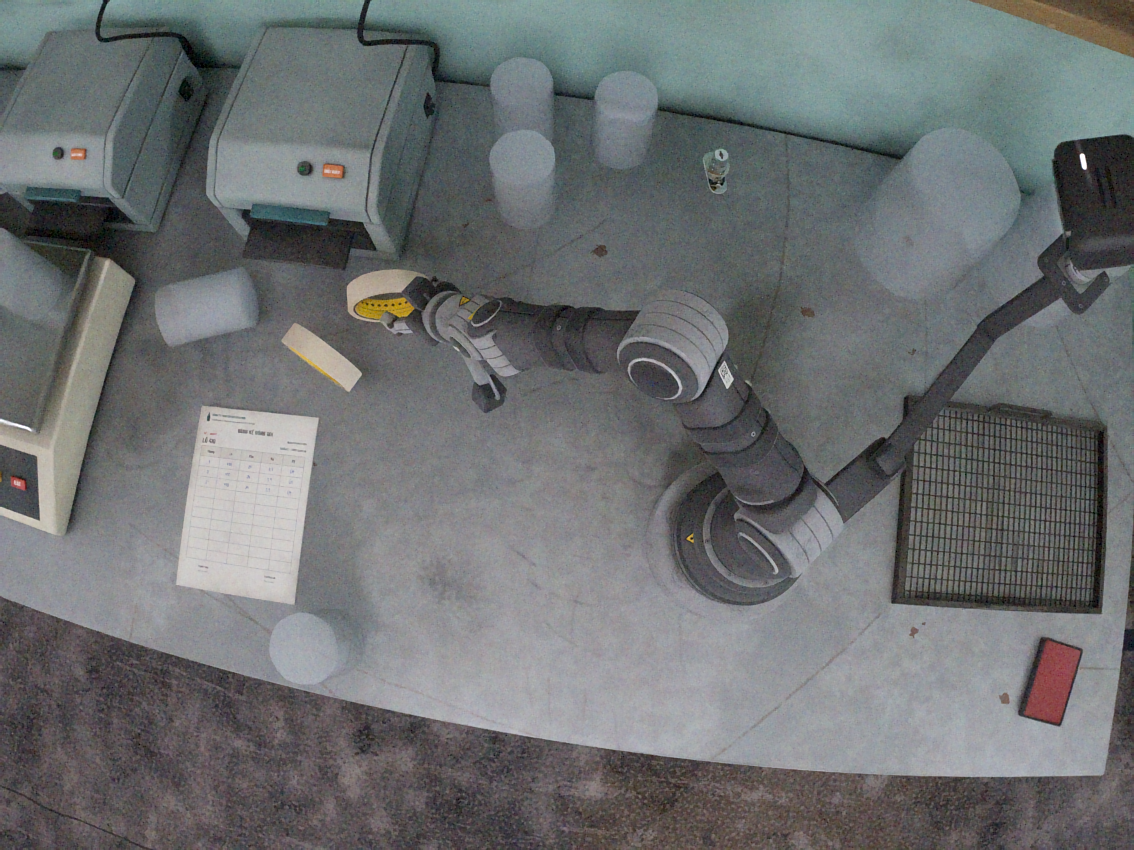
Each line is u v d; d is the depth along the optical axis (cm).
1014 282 92.0
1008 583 83.8
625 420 87.9
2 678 155.1
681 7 78.5
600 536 85.2
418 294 68.8
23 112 78.6
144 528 84.8
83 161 78.4
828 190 94.2
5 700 154.0
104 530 84.7
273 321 90.2
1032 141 85.5
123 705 155.1
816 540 57.2
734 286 91.3
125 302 88.4
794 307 90.9
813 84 86.8
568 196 93.6
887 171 95.0
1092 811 149.7
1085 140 47.6
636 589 84.0
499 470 86.7
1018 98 78.6
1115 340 90.6
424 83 86.0
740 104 93.9
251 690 156.7
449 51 92.6
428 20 86.9
